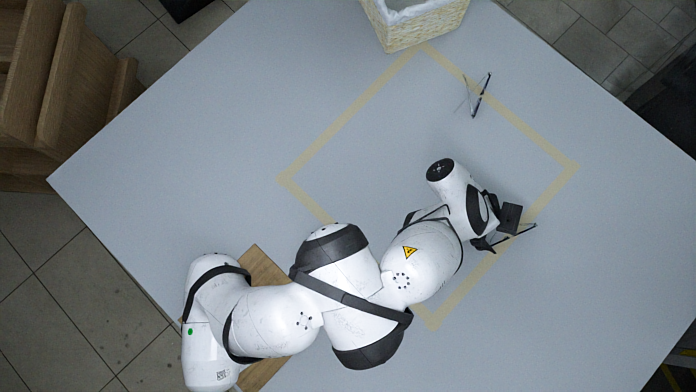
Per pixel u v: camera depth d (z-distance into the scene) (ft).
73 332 6.586
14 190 6.854
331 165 4.318
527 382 3.851
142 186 4.291
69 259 6.834
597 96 4.453
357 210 4.215
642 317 3.963
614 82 7.409
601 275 4.052
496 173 4.282
